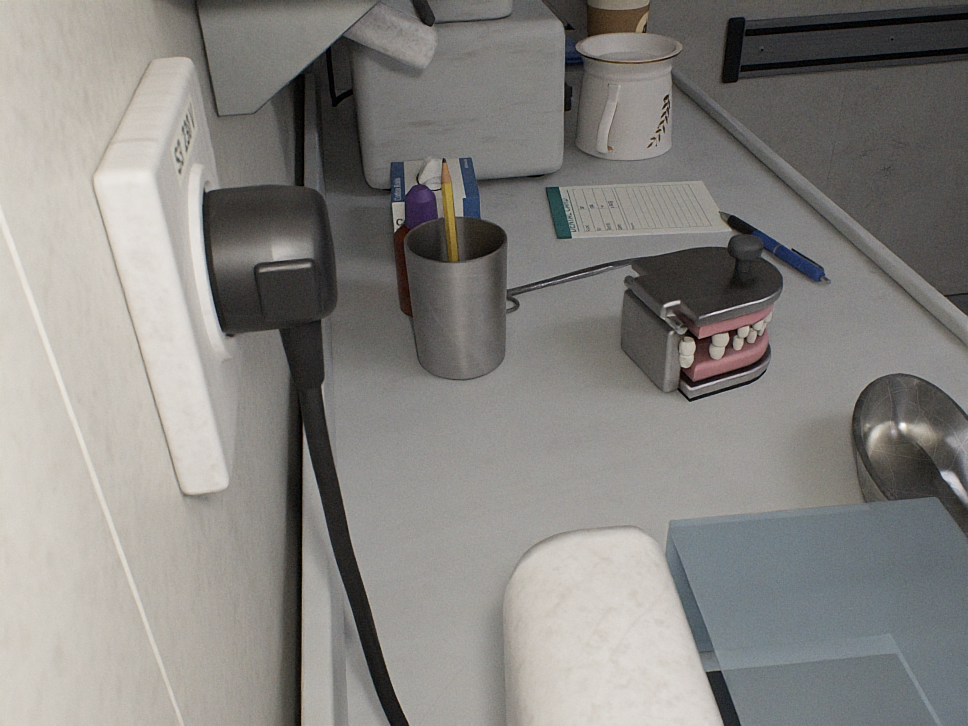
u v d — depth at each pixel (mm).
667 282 577
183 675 205
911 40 1977
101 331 173
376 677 342
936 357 612
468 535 486
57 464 142
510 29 788
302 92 1093
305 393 256
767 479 516
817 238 761
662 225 785
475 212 724
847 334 638
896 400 539
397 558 474
